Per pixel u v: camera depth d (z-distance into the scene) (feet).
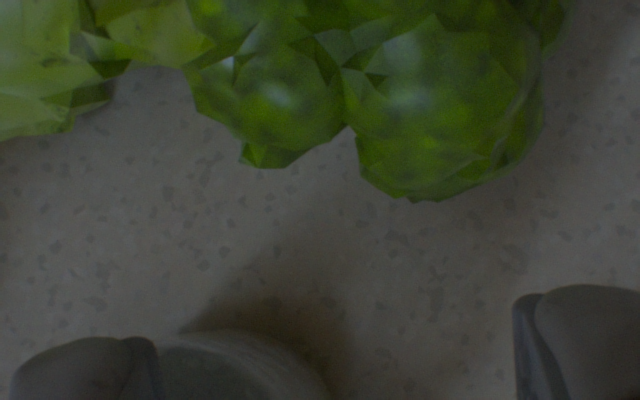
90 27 0.963
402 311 1.175
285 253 1.188
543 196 1.170
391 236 1.180
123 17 0.946
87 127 1.212
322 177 1.189
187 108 1.205
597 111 1.171
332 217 1.186
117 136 1.209
